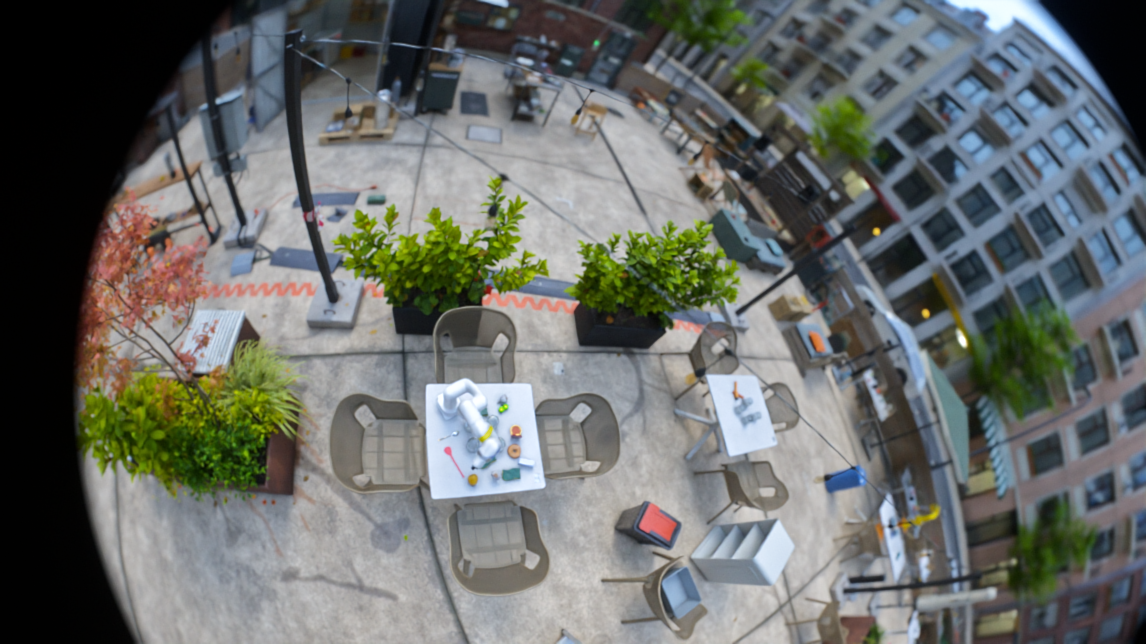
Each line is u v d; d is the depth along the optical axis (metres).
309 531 1.450
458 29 4.117
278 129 1.871
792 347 5.680
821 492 4.624
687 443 3.574
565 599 2.291
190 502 0.787
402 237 1.630
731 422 2.973
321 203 2.191
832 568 4.128
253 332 1.450
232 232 1.378
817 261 7.172
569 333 3.341
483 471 1.749
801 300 6.028
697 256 2.693
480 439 1.404
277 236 1.825
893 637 4.548
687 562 2.985
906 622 5.077
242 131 0.795
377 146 2.824
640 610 2.546
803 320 6.675
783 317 5.854
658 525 2.450
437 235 1.555
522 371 2.912
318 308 1.909
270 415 1.220
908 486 5.306
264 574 1.072
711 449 3.723
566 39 5.587
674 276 2.469
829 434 5.412
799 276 7.688
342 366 2.019
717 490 3.535
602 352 3.469
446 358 2.146
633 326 3.348
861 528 4.209
